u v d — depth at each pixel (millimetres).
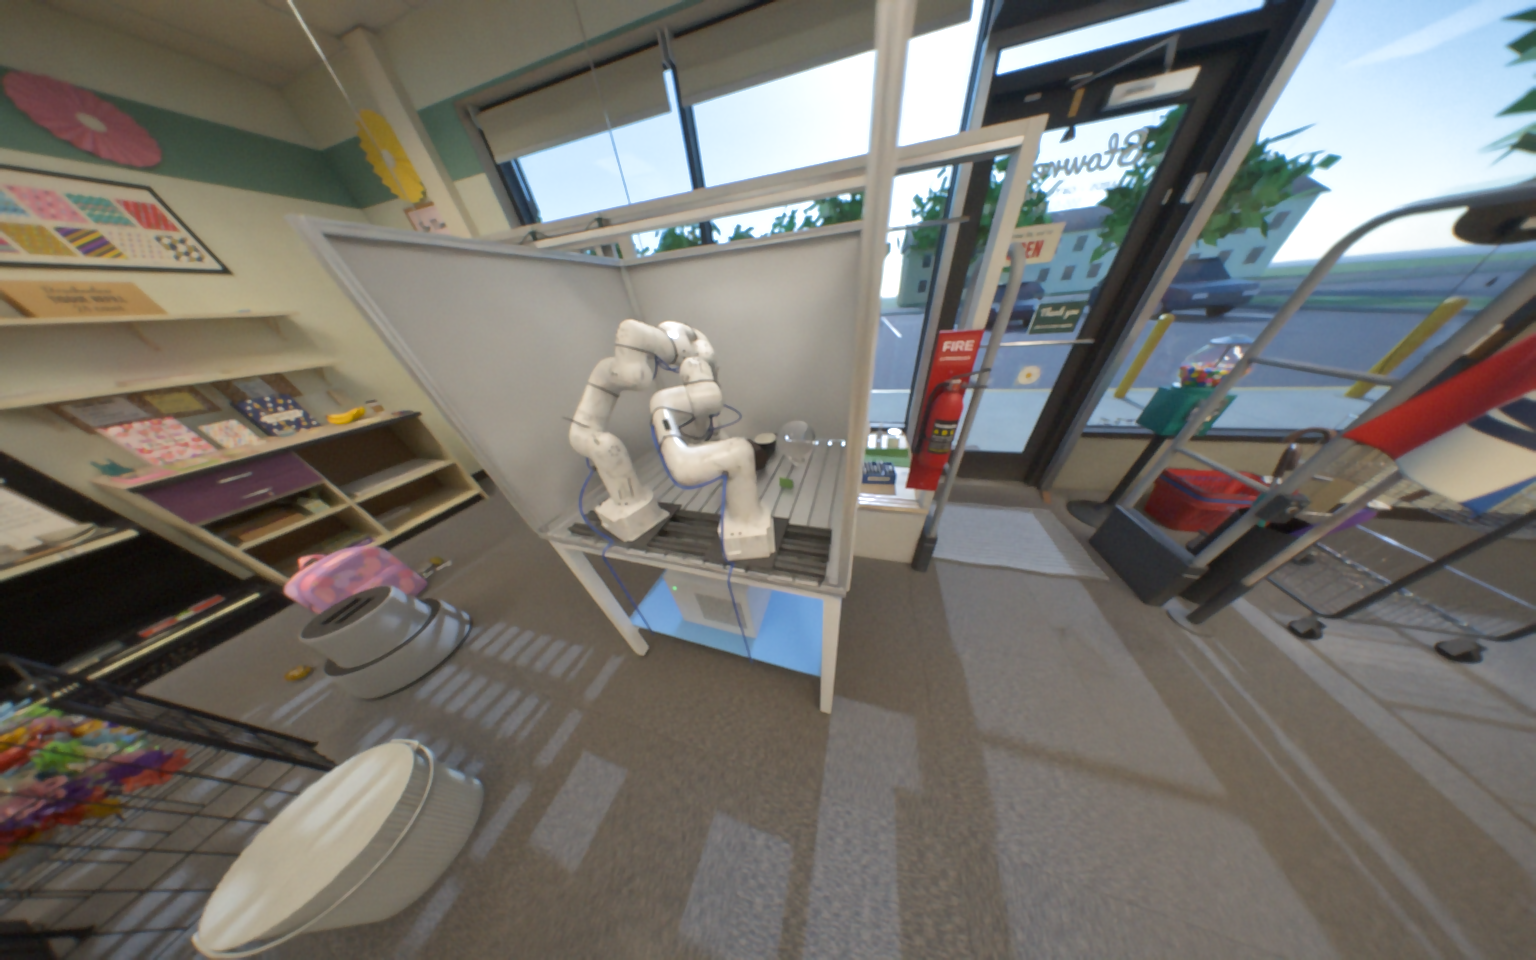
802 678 1202
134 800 1035
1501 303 657
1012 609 1384
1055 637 1261
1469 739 909
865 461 1843
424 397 2576
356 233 506
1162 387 1471
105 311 1394
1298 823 799
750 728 1074
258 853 682
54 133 1344
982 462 2244
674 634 1177
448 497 2544
